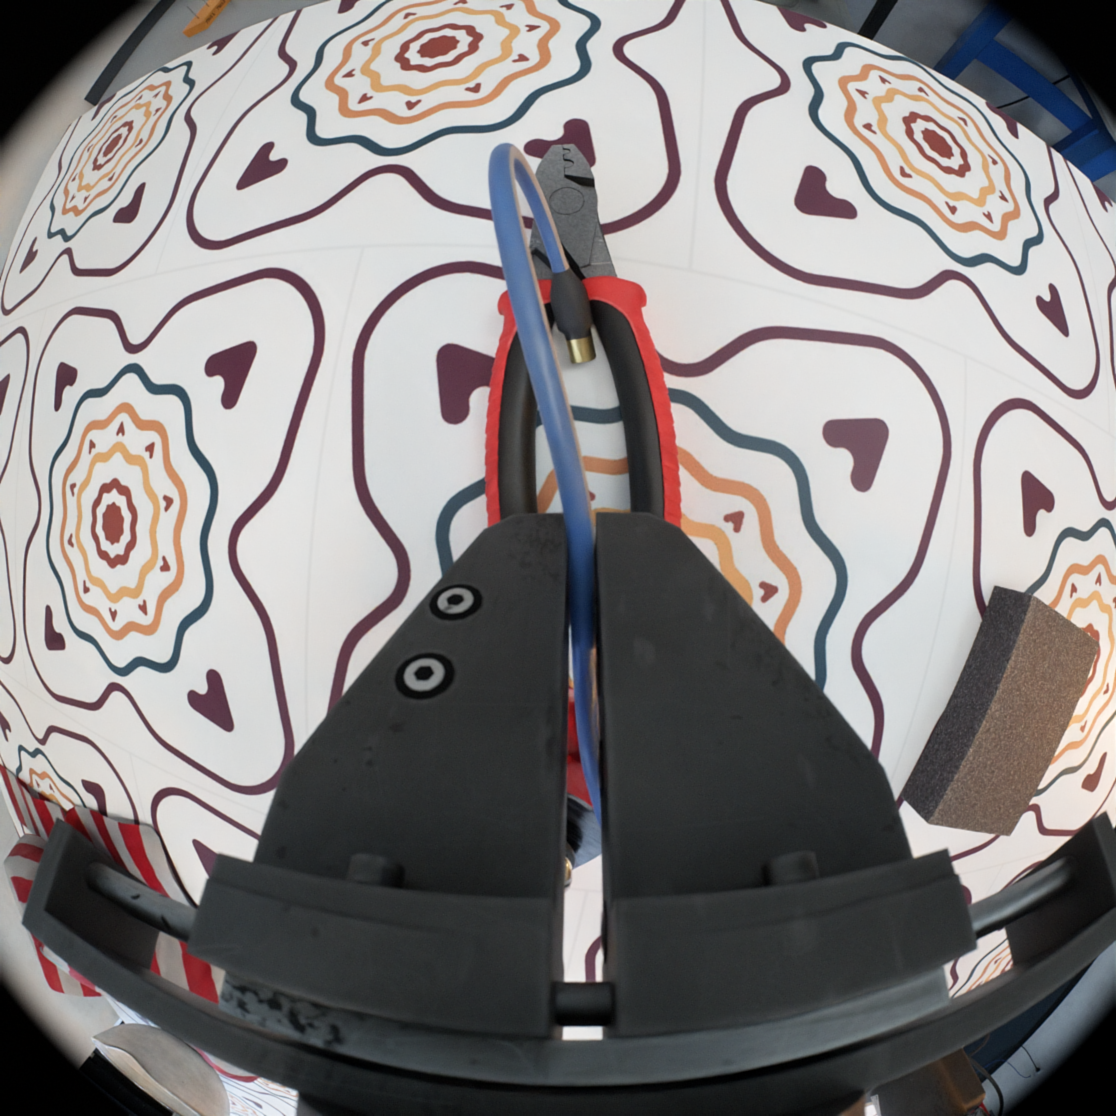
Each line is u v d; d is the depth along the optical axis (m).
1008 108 0.697
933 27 0.551
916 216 0.157
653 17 0.149
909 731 0.182
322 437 0.178
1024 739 0.154
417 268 0.169
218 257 0.170
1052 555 0.171
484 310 0.171
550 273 0.158
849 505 0.173
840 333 0.166
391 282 0.170
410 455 0.177
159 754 0.198
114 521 0.186
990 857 0.189
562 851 0.061
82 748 0.203
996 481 0.169
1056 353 0.159
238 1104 0.273
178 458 0.181
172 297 0.173
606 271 0.155
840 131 0.153
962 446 0.168
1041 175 0.144
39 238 0.168
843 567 0.176
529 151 0.162
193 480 0.182
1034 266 0.154
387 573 0.182
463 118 0.160
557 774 0.056
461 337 0.172
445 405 0.175
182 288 0.172
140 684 0.194
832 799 0.051
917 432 0.169
